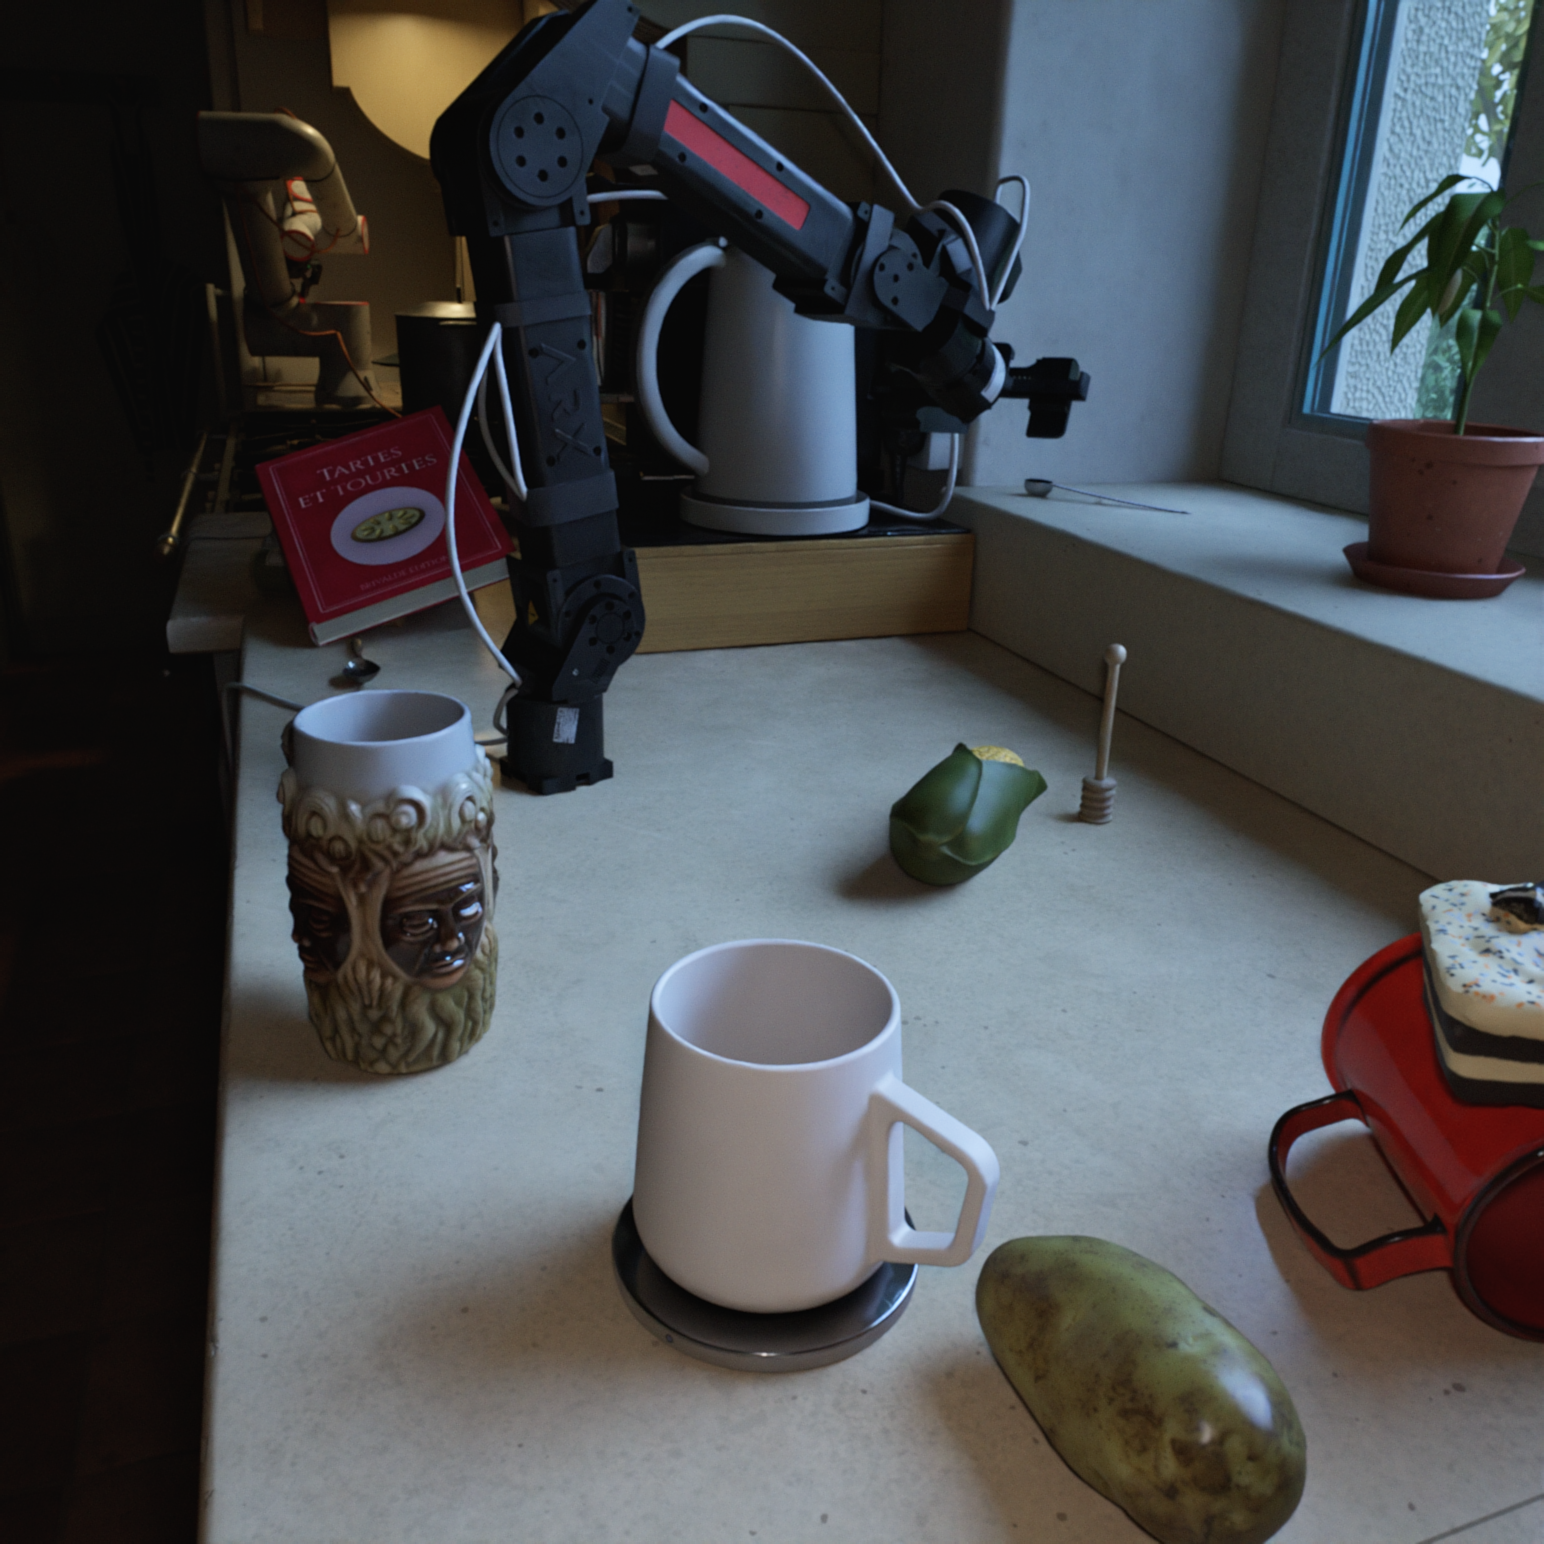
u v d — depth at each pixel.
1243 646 0.854
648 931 0.645
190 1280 1.627
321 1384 0.380
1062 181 1.168
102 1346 1.523
